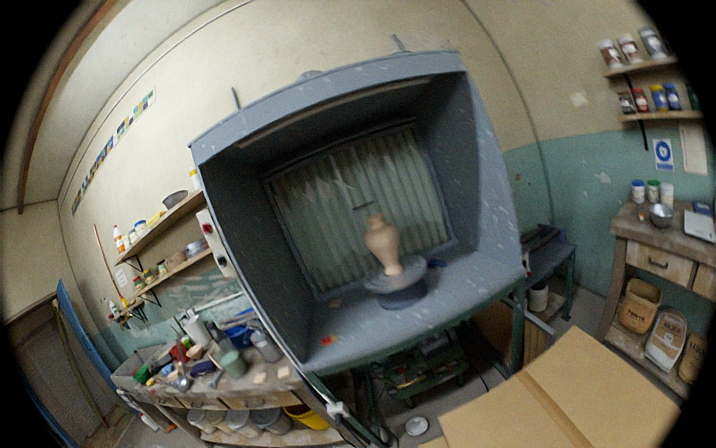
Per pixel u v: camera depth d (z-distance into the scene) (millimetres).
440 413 868
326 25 838
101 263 953
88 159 714
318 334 732
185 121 879
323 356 599
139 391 587
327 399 575
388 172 932
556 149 965
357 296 916
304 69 908
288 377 614
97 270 954
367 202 953
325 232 955
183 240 1038
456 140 662
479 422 309
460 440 287
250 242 596
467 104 504
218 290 1124
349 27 855
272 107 401
